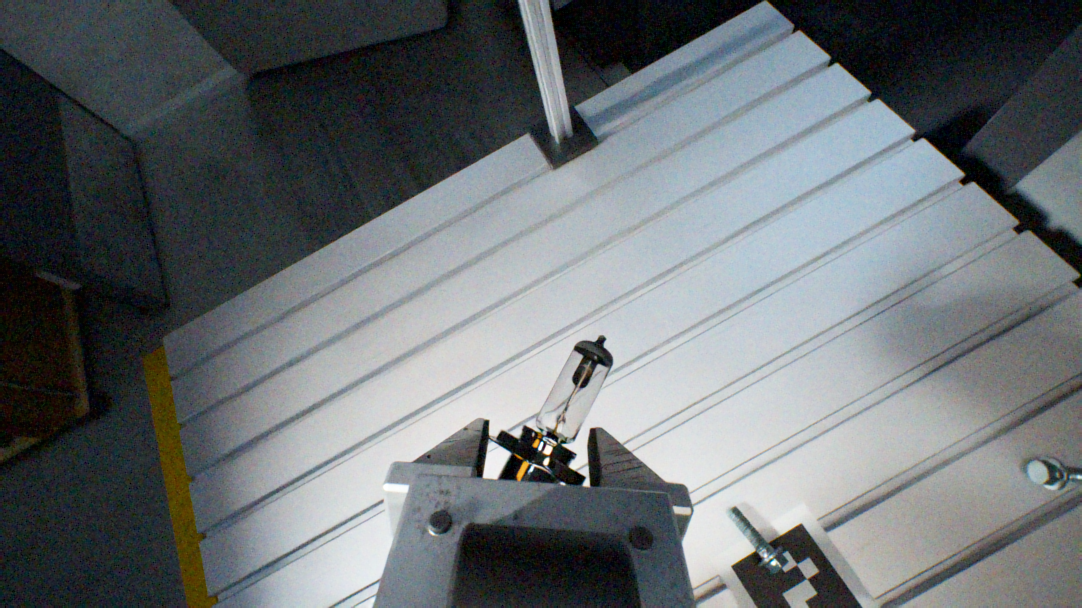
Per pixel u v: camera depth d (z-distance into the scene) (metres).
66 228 1.316
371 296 0.552
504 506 0.136
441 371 0.504
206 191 1.679
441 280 0.552
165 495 1.311
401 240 0.571
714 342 0.460
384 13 1.646
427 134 1.573
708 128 0.547
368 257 0.572
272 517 0.486
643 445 0.441
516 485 0.142
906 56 1.333
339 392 0.523
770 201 0.498
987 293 0.429
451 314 0.525
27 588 1.295
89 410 1.379
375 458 0.486
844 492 0.399
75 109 1.624
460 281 0.537
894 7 1.395
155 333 1.508
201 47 1.968
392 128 1.612
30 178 1.296
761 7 0.586
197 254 1.587
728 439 0.429
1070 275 0.421
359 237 0.585
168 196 1.707
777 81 0.546
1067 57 0.472
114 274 1.383
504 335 0.504
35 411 1.266
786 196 0.497
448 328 0.520
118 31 2.124
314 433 0.508
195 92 1.876
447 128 1.565
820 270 0.464
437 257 0.553
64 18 2.248
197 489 0.512
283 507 0.487
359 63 1.752
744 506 0.409
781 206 0.495
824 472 0.406
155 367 1.463
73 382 1.403
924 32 1.348
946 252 0.448
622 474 0.172
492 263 0.537
